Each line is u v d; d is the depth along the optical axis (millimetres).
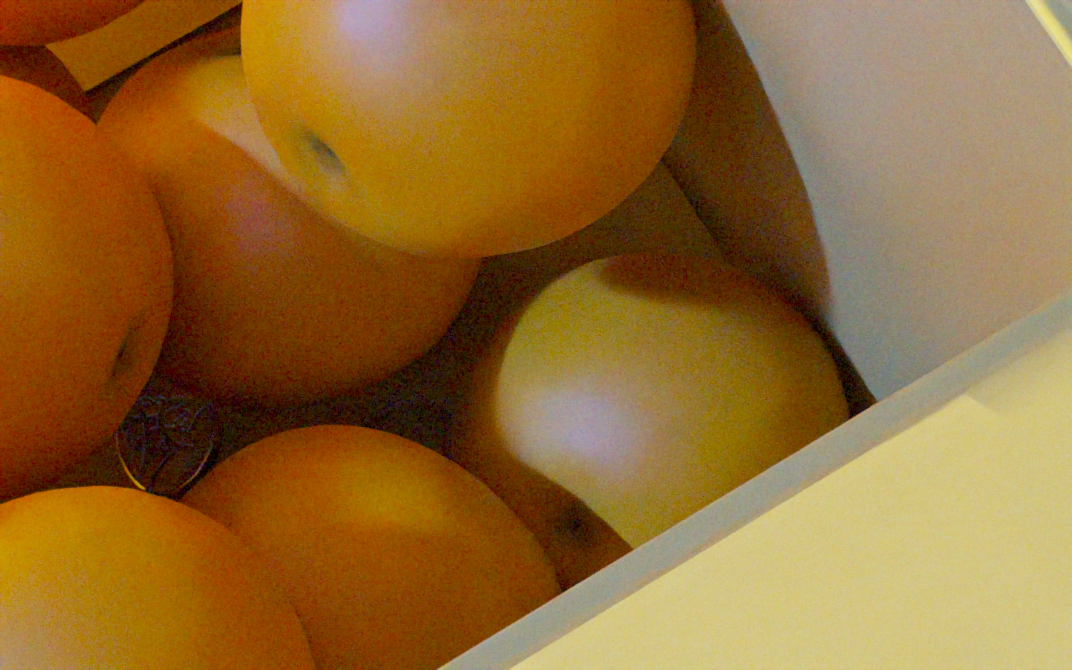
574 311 492
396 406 548
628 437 477
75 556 394
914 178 394
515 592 458
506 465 489
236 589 403
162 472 548
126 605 391
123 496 410
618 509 480
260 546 450
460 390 551
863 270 454
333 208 450
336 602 444
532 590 463
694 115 510
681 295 491
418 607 447
